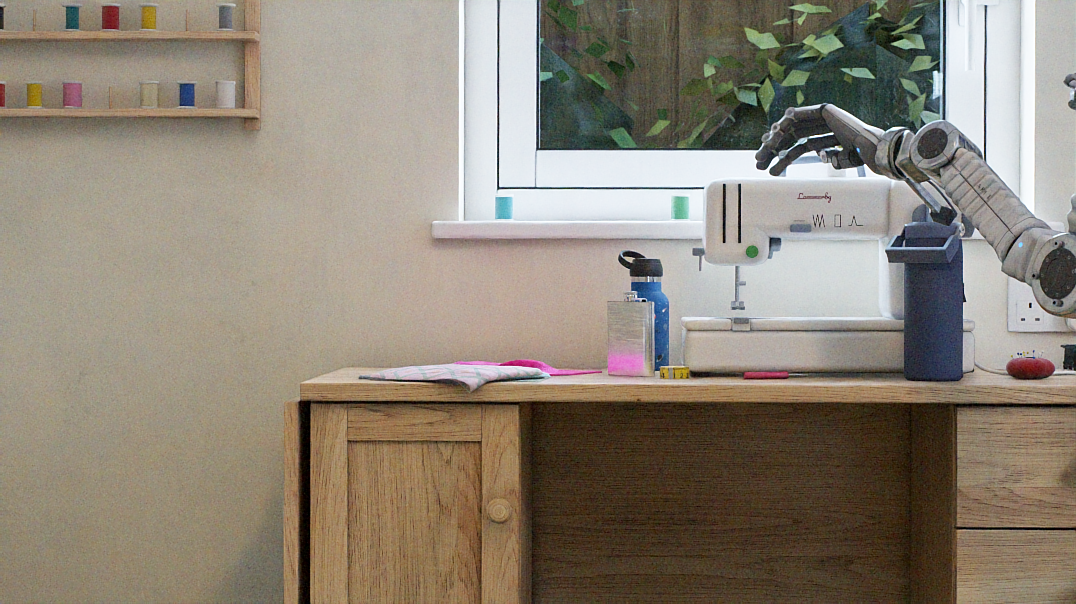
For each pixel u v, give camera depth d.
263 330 3.472
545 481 3.398
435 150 3.460
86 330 3.482
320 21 3.464
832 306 3.442
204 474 3.478
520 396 2.937
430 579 2.972
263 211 3.470
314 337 3.470
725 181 3.153
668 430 3.390
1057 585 2.935
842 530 3.383
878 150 2.702
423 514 2.971
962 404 2.957
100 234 3.480
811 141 2.859
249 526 3.476
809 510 3.384
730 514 3.388
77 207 3.480
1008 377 3.130
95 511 3.484
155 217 3.476
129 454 3.481
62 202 3.481
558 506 3.397
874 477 3.380
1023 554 2.936
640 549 3.394
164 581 3.482
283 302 3.471
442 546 2.971
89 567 3.485
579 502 3.396
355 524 2.974
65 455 3.485
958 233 3.005
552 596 3.399
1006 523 2.937
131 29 3.475
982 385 2.918
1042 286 2.441
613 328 3.174
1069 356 3.250
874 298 3.439
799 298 3.443
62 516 3.486
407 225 3.463
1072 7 3.425
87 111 3.418
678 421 3.390
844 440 3.381
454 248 3.461
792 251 3.443
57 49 3.479
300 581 2.984
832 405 3.381
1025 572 2.936
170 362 3.478
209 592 3.479
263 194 3.470
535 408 3.397
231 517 3.477
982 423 2.936
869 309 3.440
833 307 3.442
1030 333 3.432
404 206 3.463
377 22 3.461
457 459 2.969
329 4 3.464
